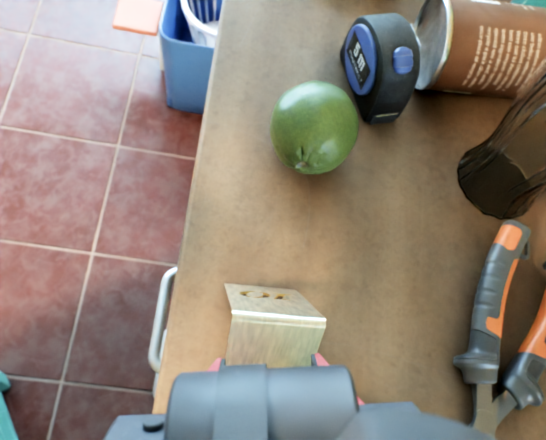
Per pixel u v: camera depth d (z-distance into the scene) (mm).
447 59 434
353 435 91
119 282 1148
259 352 316
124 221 1201
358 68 447
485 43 433
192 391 138
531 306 427
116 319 1118
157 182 1250
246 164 432
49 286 1121
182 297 383
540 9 453
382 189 444
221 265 397
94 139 1264
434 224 440
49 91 1292
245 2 495
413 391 385
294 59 480
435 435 87
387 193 444
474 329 393
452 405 386
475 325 393
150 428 158
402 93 438
